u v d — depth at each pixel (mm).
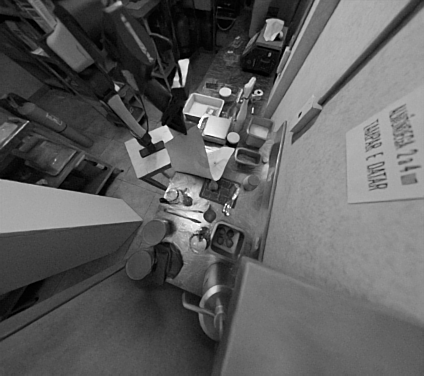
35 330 232
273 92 887
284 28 971
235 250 492
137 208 1403
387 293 129
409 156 146
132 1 1325
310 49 612
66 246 707
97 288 370
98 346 244
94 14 162
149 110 1904
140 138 538
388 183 158
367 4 303
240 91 950
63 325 256
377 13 263
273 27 896
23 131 726
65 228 639
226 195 570
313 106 361
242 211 549
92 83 306
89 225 756
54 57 243
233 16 1879
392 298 124
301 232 284
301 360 85
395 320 92
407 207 135
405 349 86
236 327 91
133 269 412
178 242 508
